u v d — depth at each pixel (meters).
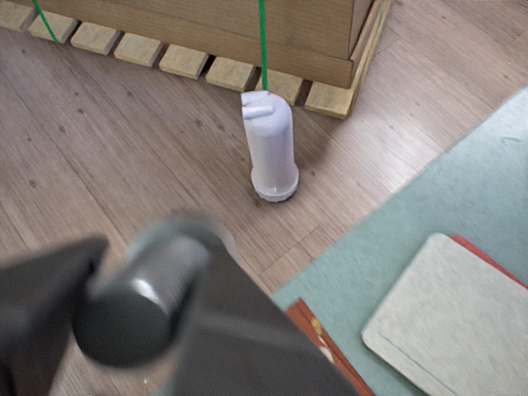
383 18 1.319
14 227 1.118
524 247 0.295
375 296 0.286
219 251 0.106
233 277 0.092
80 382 0.968
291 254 1.066
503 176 0.316
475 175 0.317
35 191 1.157
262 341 0.070
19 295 0.072
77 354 0.992
